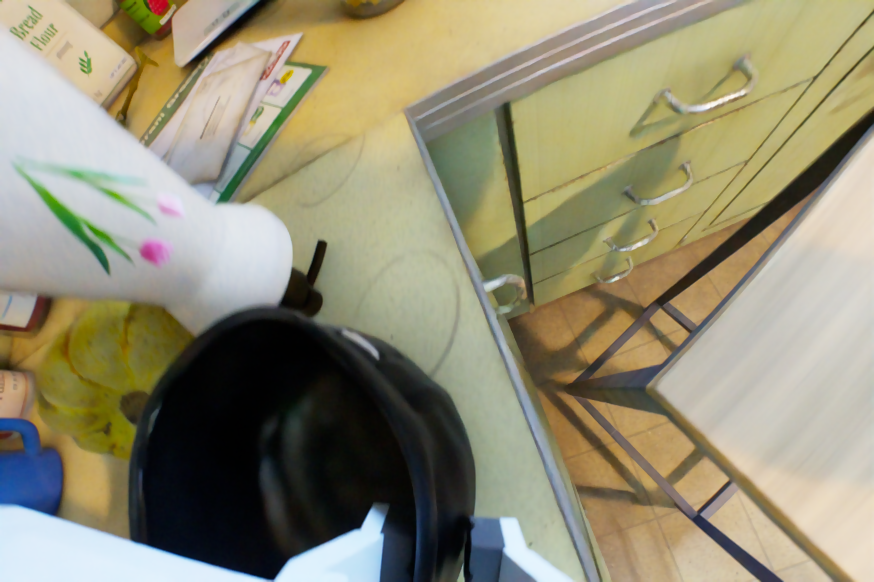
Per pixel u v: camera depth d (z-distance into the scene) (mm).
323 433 151
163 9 422
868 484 120
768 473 135
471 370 154
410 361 132
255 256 122
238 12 336
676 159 415
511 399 145
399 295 177
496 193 365
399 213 193
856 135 243
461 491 90
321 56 273
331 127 237
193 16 388
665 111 318
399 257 184
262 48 308
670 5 195
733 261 900
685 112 281
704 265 562
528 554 73
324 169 225
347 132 229
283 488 144
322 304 191
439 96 217
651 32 213
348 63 256
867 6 252
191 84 345
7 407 258
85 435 125
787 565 660
